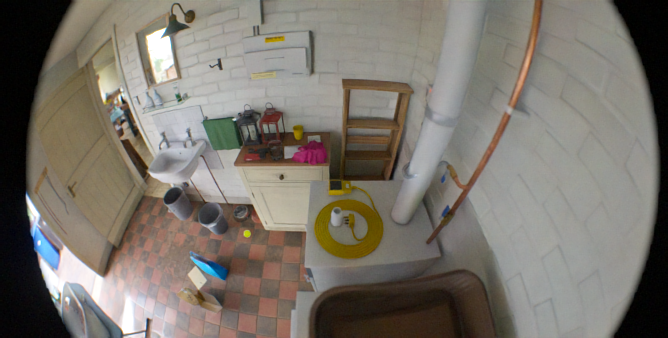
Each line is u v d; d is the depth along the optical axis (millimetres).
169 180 1070
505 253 401
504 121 354
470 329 344
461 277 410
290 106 1206
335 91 1155
